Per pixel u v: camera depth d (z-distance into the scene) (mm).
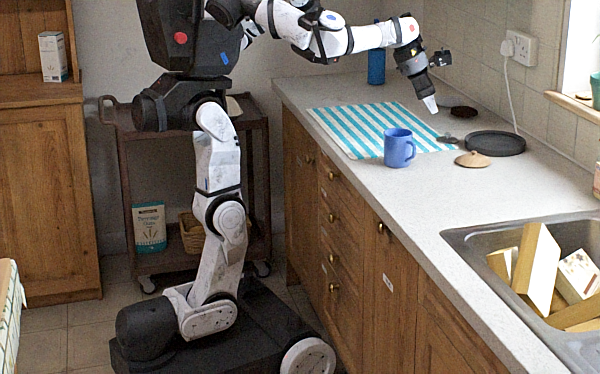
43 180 3117
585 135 2248
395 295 2121
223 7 2198
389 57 3707
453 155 2359
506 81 2560
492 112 2750
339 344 2722
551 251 1785
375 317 2327
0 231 3133
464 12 2899
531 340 1464
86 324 3199
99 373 2897
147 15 2391
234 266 2738
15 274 2123
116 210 3710
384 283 2199
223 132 2525
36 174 3101
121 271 3604
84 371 2908
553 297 1817
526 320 1519
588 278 1825
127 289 3455
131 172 3671
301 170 3005
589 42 2323
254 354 2711
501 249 1905
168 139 3669
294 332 2757
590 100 2284
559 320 1651
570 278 1799
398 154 2245
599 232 1948
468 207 2013
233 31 2404
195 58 2382
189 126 2495
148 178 3703
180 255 3473
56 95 3057
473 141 2425
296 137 3030
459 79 2995
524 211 1990
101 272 3595
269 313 2911
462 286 1646
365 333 2415
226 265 2720
